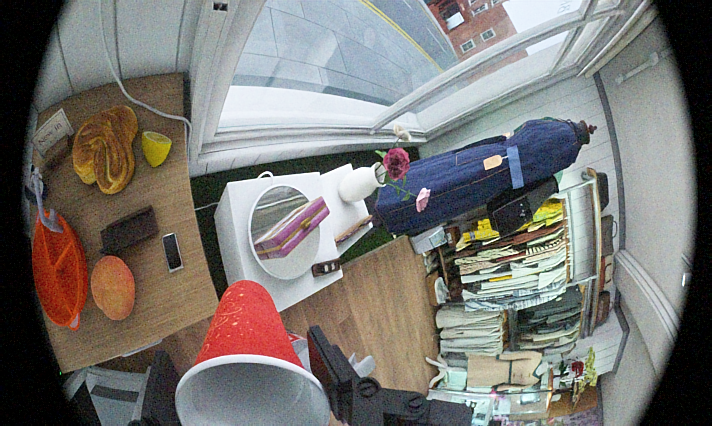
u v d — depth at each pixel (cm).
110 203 16.1
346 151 159.7
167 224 24.6
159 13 15.0
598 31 45.1
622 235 92.5
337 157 151.4
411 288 215.4
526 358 134.6
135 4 9.9
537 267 143.7
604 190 101.5
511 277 163.3
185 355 62.4
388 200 120.1
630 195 74.9
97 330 8.9
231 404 8.1
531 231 148.1
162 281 21.9
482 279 194.7
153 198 23.2
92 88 11.4
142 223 20.4
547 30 58.2
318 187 76.7
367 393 6.6
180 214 26.8
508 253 163.6
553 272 133.3
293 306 116.2
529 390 129.1
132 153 19.4
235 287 13.4
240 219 52.7
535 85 143.1
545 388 133.5
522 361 136.4
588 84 106.7
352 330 144.7
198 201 77.1
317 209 55.2
